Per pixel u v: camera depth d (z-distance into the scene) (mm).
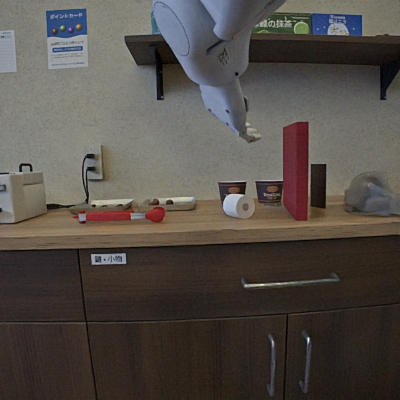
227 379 679
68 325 648
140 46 921
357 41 907
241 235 627
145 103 1121
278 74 1124
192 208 899
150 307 649
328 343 677
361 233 637
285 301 659
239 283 649
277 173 1173
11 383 663
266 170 1170
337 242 646
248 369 678
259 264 645
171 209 889
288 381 686
